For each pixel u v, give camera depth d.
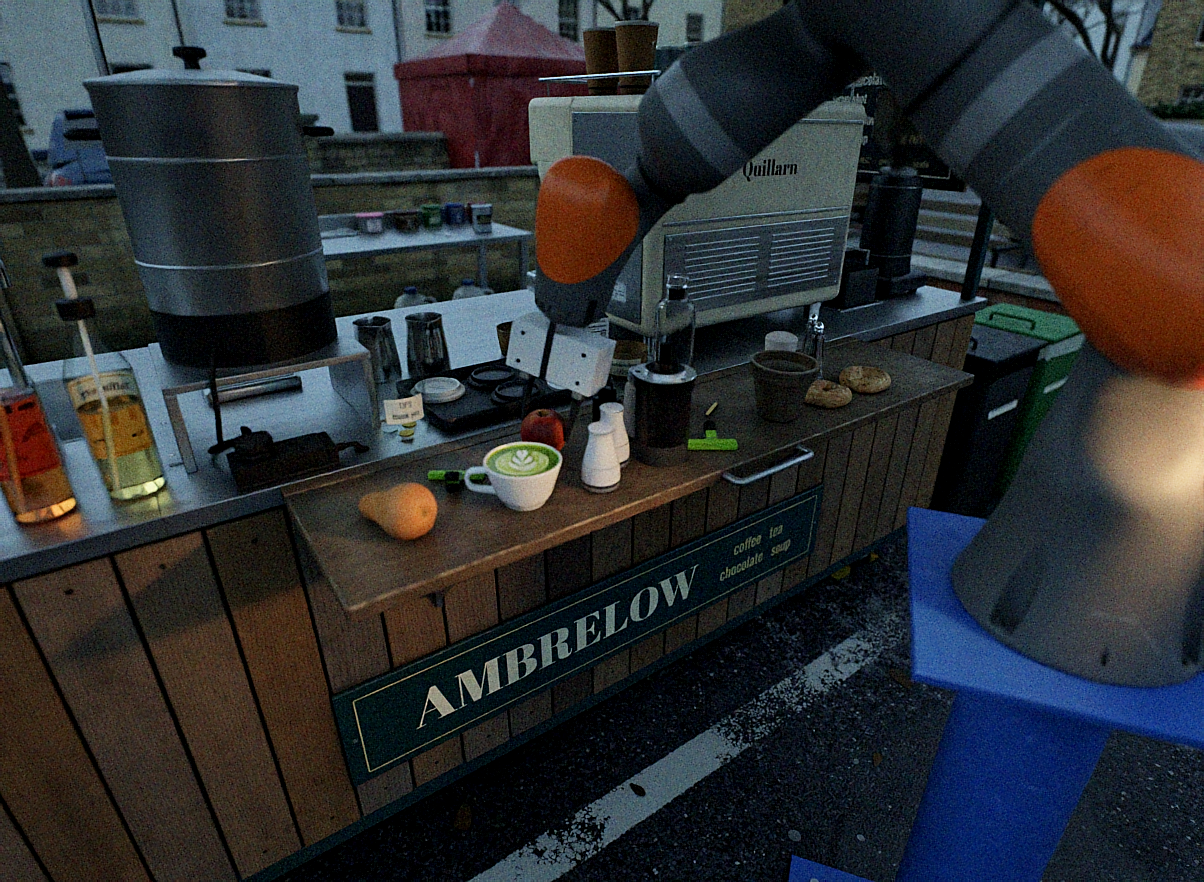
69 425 1.305
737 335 1.570
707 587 1.601
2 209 3.586
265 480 0.916
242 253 0.899
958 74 0.580
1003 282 3.312
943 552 0.825
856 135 1.514
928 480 2.145
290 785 1.111
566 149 1.431
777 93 0.704
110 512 0.848
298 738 1.088
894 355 1.456
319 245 1.015
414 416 1.028
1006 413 2.398
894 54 0.595
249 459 0.900
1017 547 0.678
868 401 1.220
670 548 1.488
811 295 1.622
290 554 0.969
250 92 0.847
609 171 0.794
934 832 0.877
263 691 1.020
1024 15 0.564
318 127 0.964
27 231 3.681
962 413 2.306
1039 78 0.556
